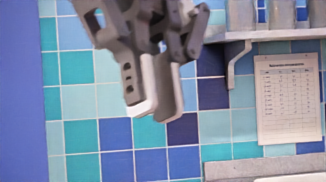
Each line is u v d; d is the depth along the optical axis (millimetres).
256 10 2243
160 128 2193
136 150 2180
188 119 2209
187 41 486
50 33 2121
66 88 2135
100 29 449
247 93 2244
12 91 1199
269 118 2254
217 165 2210
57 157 2134
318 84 2283
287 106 2264
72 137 2142
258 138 2249
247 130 2246
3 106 1197
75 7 441
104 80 2156
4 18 1194
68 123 2138
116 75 2162
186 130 2209
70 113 2139
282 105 2261
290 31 1980
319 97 2285
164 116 455
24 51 1202
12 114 1200
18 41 1199
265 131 2252
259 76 2244
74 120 2141
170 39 468
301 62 2270
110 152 2165
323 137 2296
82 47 2141
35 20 1204
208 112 2221
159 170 2195
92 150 2154
